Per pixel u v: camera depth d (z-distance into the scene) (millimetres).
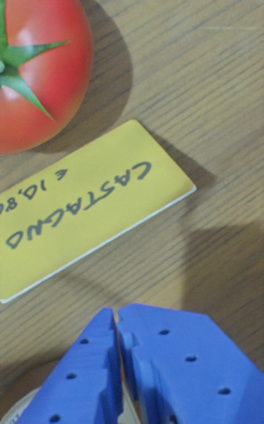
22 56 136
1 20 131
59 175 189
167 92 199
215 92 205
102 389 84
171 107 202
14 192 191
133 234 216
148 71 194
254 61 206
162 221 218
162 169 173
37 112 143
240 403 76
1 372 220
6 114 141
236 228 231
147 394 92
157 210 161
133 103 197
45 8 135
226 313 246
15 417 200
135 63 192
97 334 100
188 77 200
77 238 164
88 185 180
